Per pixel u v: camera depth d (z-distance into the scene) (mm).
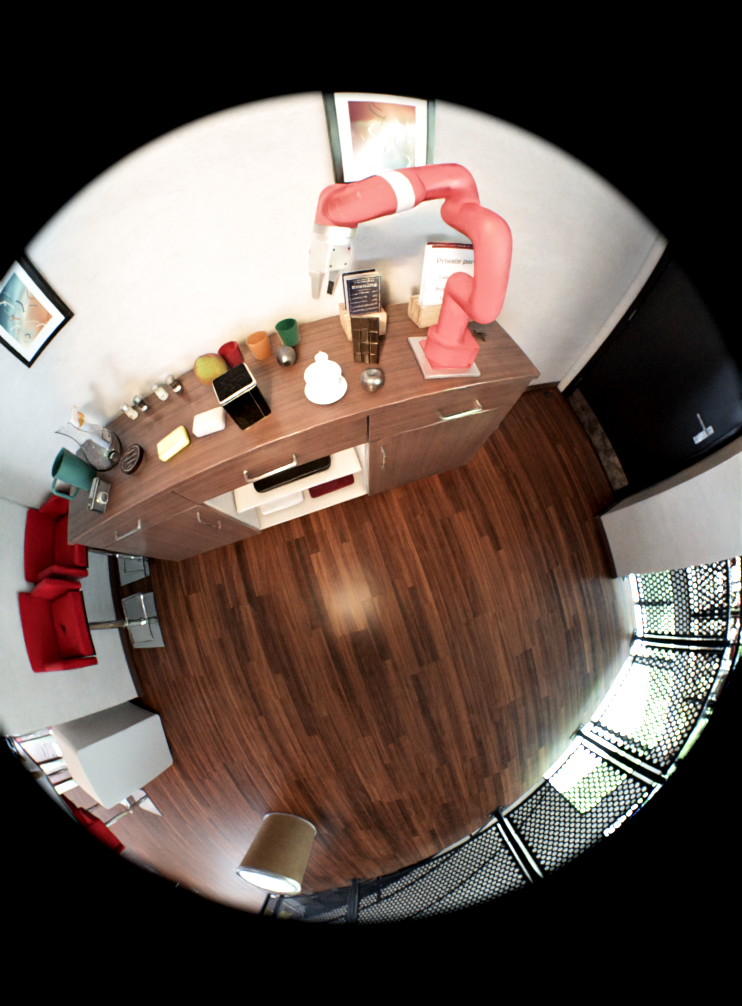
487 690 1172
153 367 672
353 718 1197
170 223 263
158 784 972
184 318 569
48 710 407
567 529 1374
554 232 392
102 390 616
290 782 1063
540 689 1119
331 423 658
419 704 1193
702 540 437
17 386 303
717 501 321
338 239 288
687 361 377
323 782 1060
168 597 1446
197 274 453
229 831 842
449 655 1260
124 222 178
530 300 794
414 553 1426
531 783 861
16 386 299
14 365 239
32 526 761
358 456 1176
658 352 574
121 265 289
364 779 1057
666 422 721
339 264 348
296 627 1363
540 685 1127
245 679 1290
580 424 1564
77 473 590
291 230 428
